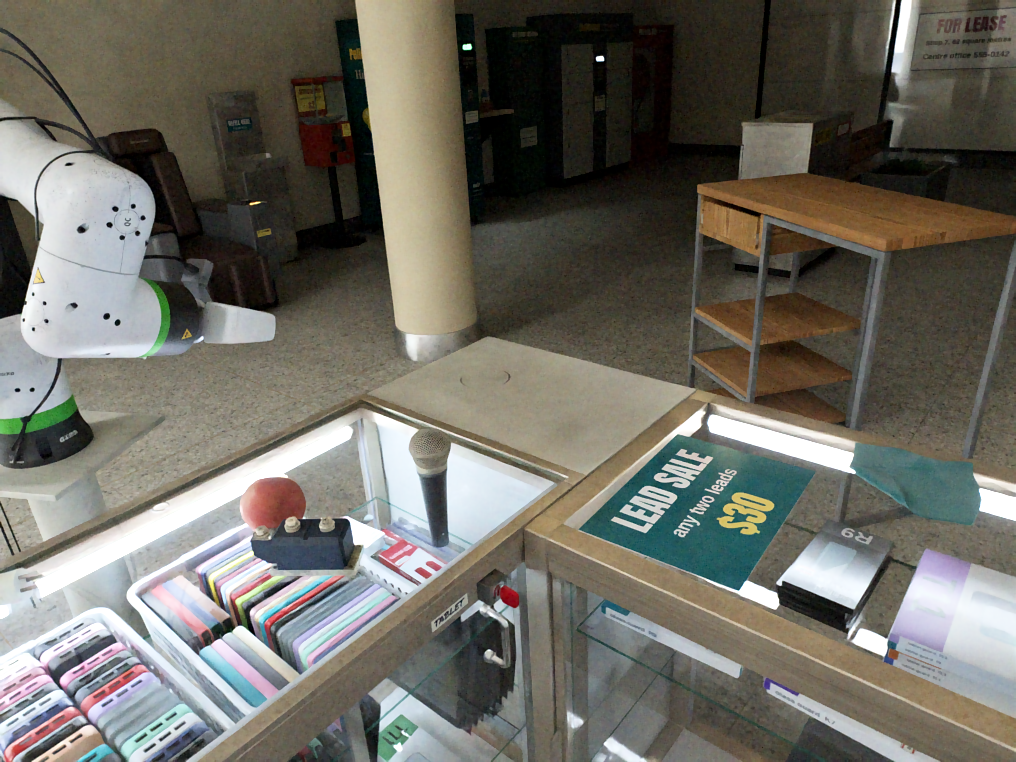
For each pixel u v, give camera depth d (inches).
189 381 151.31
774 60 363.14
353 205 269.50
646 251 225.62
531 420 47.23
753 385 108.15
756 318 103.85
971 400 124.83
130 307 33.78
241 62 224.16
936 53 319.35
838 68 346.08
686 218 264.37
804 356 121.12
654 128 395.20
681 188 318.55
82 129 194.82
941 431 115.86
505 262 222.93
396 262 147.04
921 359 141.31
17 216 187.95
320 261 236.50
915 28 321.05
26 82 182.73
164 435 129.47
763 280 101.31
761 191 105.70
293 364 156.72
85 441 52.82
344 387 144.21
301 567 33.95
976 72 312.63
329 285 210.55
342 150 243.16
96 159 32.04
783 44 357.88
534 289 196.23
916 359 141.44
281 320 184.12
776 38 358.96
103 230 31.04
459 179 142.01
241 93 222.25
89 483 54.25
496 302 187.84
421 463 33.08
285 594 39.13
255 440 125.85
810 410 119.42
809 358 120.26
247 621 38.82
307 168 250.81
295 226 252.49
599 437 44.69
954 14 310.45
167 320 35.81
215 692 35.40
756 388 111.09
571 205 297.64
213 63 217.62
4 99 180.05
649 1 388.29
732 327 111.41
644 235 244.50
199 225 198.66
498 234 257.58
